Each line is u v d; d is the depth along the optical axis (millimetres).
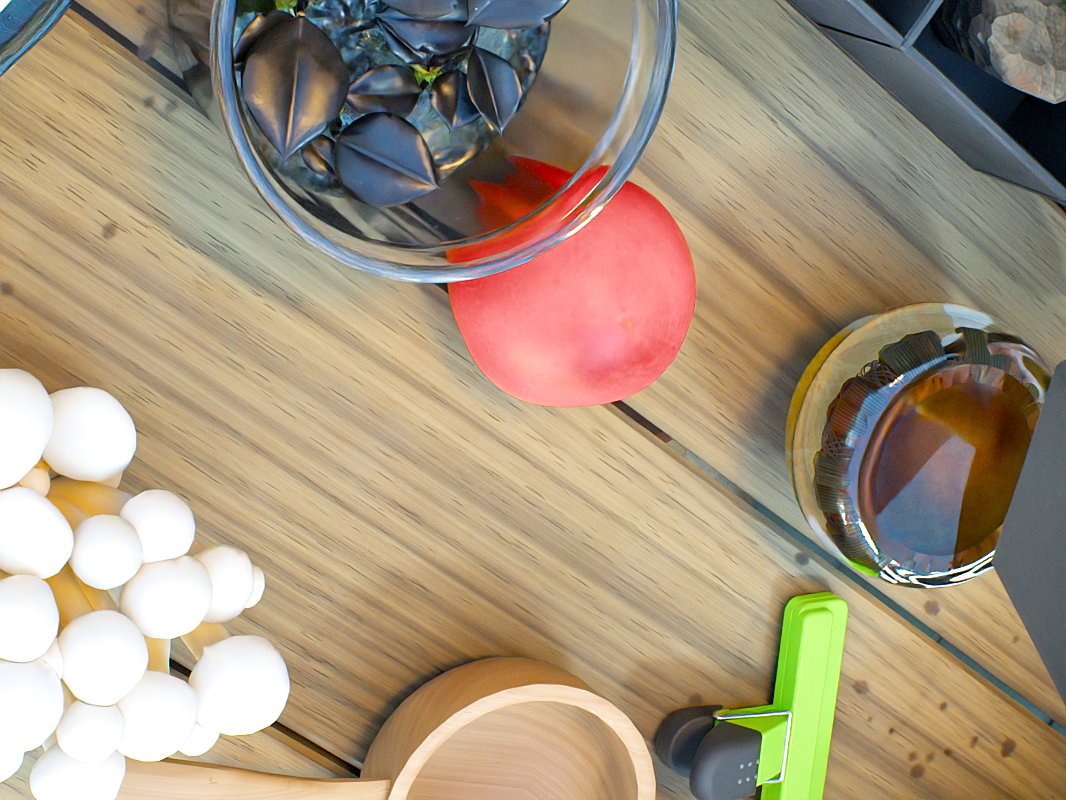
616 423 607
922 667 670
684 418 615
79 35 523
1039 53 570
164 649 531
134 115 533
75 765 493
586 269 536
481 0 504
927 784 684
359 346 572
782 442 629
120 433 488
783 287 615
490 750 617
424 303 576
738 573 635
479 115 520
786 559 640
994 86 619
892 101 612
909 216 624
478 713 576
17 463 463
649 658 632
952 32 591
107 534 479
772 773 638
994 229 636
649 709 637
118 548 480
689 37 584
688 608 632
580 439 604
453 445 590
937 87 567
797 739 644
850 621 655
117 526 482
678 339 555
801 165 607
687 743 633
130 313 547
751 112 596
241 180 548
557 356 541
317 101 496
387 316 573
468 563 602
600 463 608
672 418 614
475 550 602
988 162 606
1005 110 623
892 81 594
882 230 622
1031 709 1366
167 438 560
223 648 502
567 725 618
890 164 617
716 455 623
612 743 610
